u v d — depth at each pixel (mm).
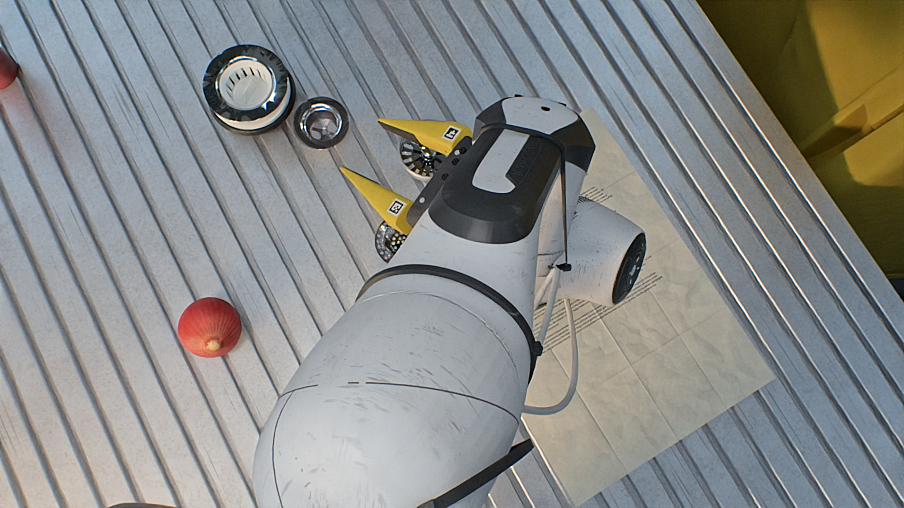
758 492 834
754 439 848
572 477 830
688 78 956
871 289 892
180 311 857
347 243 895
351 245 894
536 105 539
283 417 272
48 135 912
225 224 882
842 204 1028
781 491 847
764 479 837
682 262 891
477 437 285
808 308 892
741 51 1290
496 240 381
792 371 867
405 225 761
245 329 856
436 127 789
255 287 866
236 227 894
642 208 905
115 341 846
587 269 583
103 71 921
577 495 826
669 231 900
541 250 556
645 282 884
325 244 881
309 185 897
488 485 298
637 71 947
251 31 941
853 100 926
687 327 874
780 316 886
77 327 849
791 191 917
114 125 918
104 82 918
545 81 939
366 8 954
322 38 942
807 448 847
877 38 893
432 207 400
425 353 294
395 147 913
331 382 274
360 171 903
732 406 857
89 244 871
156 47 931
